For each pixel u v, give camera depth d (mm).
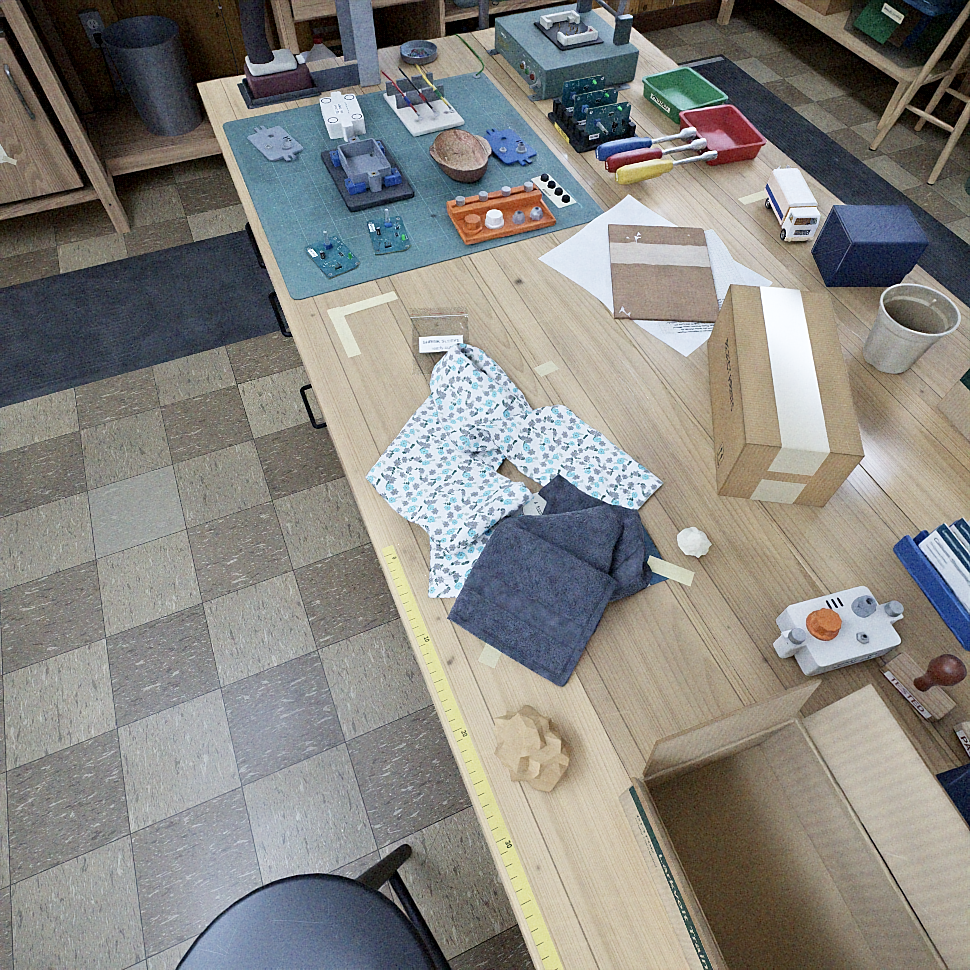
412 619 687
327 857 1357
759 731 540
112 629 1619
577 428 820
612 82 1285
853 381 875
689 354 899
